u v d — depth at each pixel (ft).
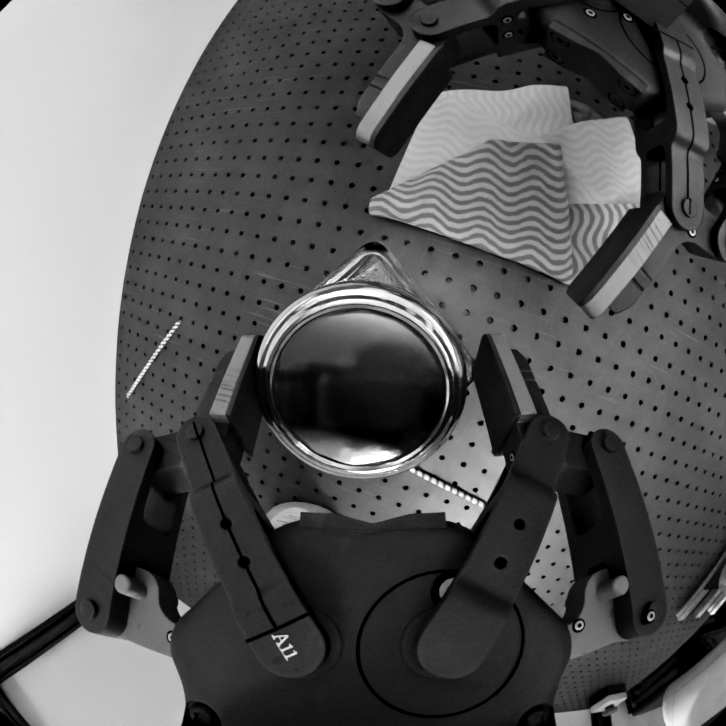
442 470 1.121
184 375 1.383
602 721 0.790
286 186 1.123
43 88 0.473
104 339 1.420
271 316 1.213
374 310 0.293
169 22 0.795
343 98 1.007
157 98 1.084
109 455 1.604
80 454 1.367
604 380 0.920
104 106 0.836
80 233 1.067
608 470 0.213
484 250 0.939
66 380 1.216
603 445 0.229
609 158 0.744
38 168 0.693
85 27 0.421
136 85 0.920
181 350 1.368
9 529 0.807
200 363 1.356
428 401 0.318
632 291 0.222
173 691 1.042
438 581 0.170
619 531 0.173
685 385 0.813
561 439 0.241
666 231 0.178
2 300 0.752
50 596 0.997
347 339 0.304
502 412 0.301
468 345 1.038
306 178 1.097
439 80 0.241
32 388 1.006
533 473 0.221
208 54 1.124
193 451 0.244
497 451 0.310
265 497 1.357
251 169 1.151
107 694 0.728
